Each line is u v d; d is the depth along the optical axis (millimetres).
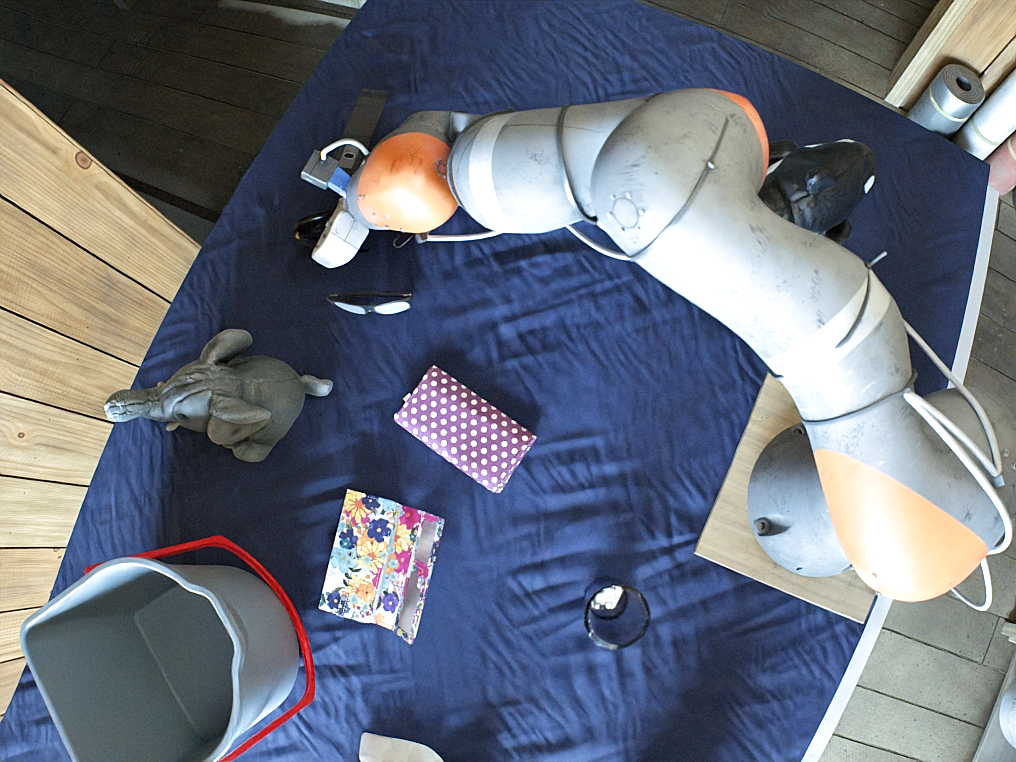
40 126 947
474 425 993
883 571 556
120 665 859
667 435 998
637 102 620
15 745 921
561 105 1124
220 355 863
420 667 941
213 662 946
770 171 1013
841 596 921
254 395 901
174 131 2182
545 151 635
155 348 1065
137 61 2284
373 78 1157
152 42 2301
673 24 1157
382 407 1026
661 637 936
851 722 1667
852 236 1052
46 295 1135
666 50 1143
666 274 550
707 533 953
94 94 2264
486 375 1029
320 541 986
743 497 961
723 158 513
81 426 1389
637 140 509
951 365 998
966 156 1080
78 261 1193
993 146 1806
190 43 2279
